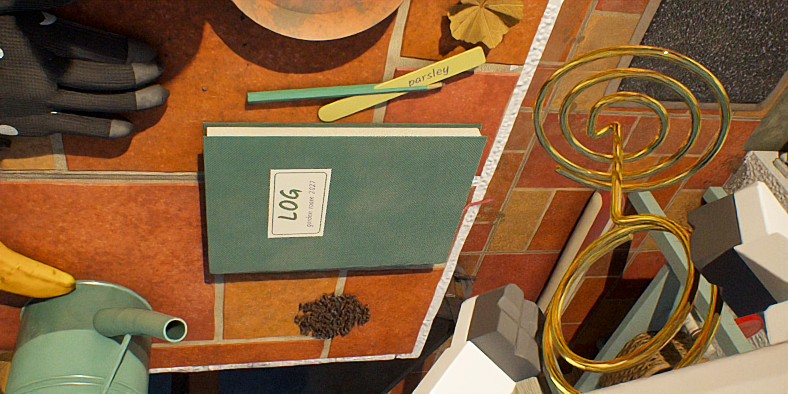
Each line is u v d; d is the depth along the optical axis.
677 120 1.453
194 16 0.410
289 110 0.474
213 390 1.005
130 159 0.480
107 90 0.413
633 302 1.974
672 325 0.133
